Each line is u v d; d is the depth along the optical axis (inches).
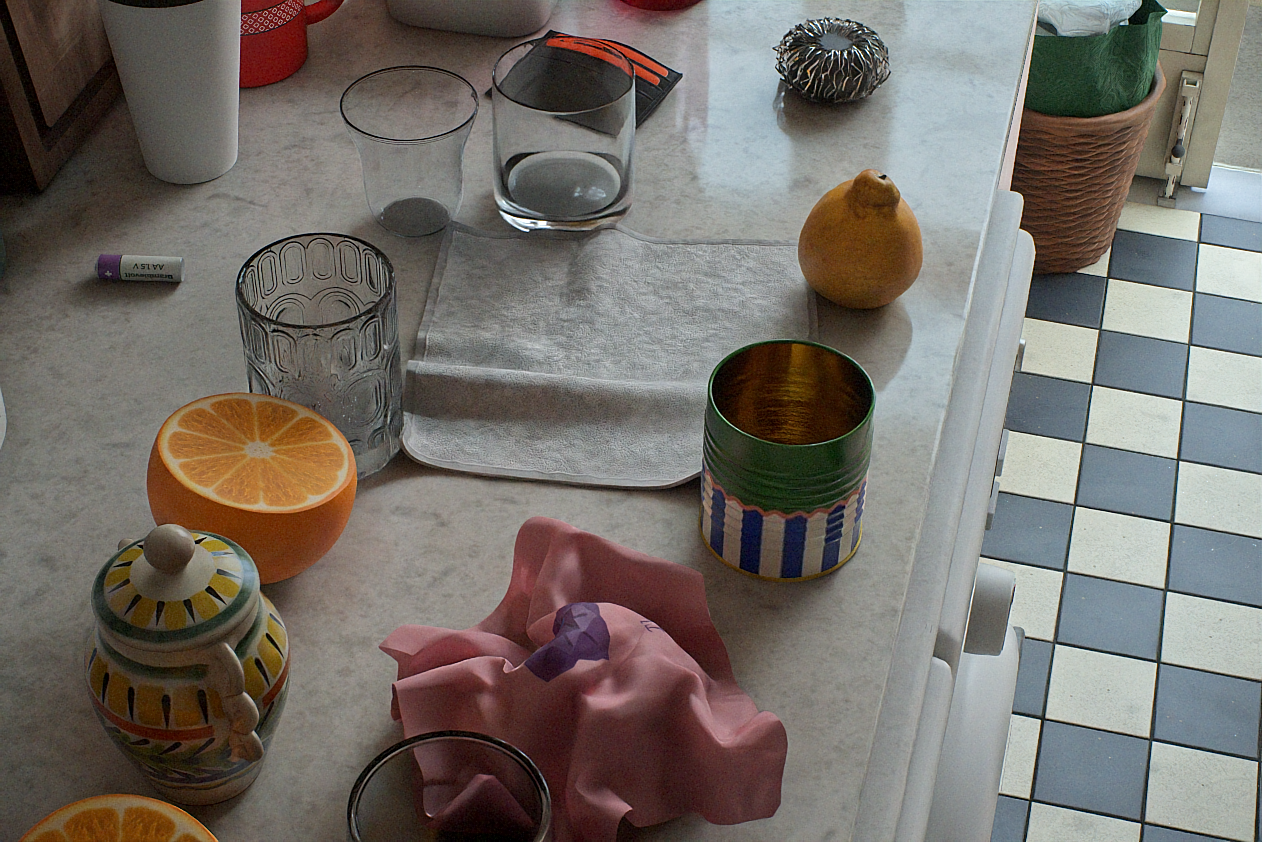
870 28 55.32
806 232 47.82
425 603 41.62
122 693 35.42
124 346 47.27
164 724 35.40
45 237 50.20
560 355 47.08
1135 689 87.70
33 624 41.02
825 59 54.07
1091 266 108.97
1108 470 97.56
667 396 45.61
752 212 51.35
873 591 42.04
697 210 51.38
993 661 53.54
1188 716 86.65
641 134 53.75
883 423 45.75
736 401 42.97
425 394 45.67
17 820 37.53
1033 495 96.24
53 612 41.27
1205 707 87.02
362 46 56.64
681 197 51.77
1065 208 105.21
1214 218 112.27
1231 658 89.04
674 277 49.26
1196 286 107.89
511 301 48.51
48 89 50.96
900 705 42.47
